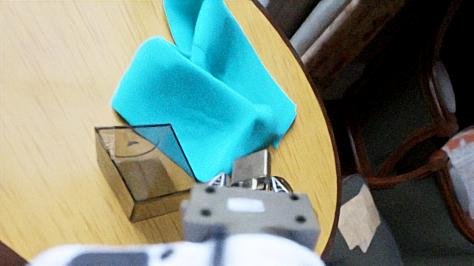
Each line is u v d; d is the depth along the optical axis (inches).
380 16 30.34
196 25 13.98
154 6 14.62
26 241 10.35
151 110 13.26
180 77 13.02
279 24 33.12
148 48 12.47
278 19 32.33
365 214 34.97
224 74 15.97
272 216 5.53
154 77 12.77
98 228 11.69
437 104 34.53
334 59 34.87
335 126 61.72
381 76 39.78
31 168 10.73
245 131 15.15
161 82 12.95
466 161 111.34
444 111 34.20
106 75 12.75
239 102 14.72
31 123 10.93
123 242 12.17
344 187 34.75
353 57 36.24
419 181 34.84
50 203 10.89
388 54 38.43
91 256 3.87
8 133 10.51
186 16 14.90
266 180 9.04
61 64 11.80
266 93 17.96
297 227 5.35
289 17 32.56
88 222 11.51
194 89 13.47
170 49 12.54
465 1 39.12
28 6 11.47
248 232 4.80
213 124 14.73
